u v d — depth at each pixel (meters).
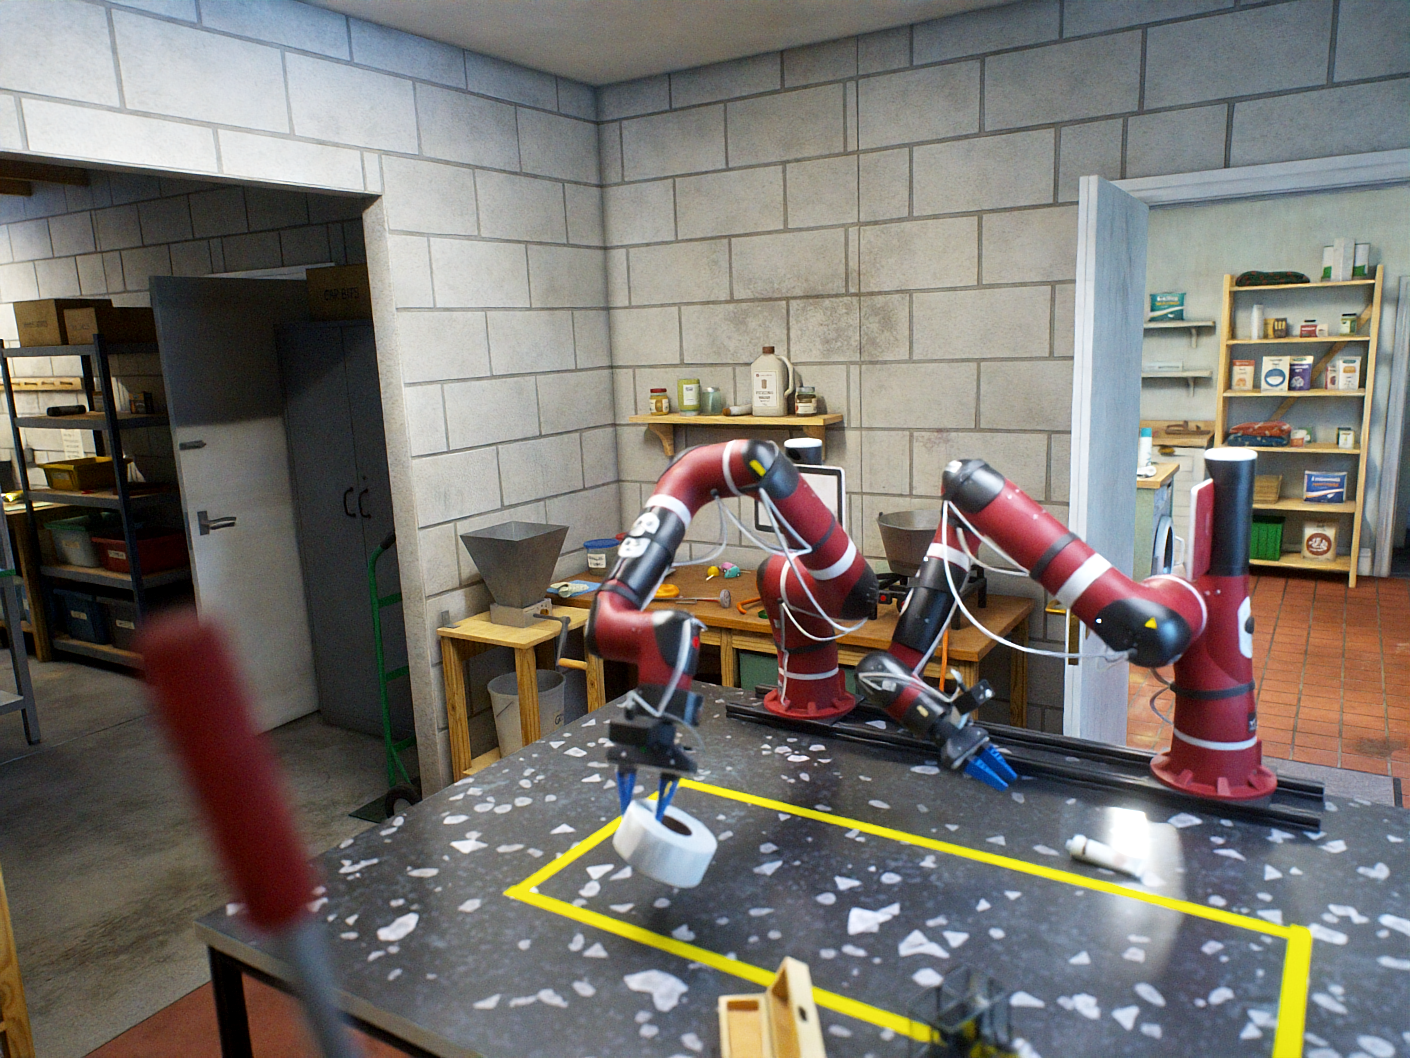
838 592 2.041
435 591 3.294
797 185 3.462
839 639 2.996
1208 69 2.783
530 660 3.122
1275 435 6.363
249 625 4.515
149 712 4.959
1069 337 3.097
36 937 3.090
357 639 4.476
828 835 1.825
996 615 3.106
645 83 3.693
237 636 4.467
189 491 4.232
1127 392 2.786
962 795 1.957
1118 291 2.543
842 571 2.003
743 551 3.850
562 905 1.637
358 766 4.220
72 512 5.916
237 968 1.613
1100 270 2.305
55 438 6.298
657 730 1.530
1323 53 2.647
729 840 1.821
